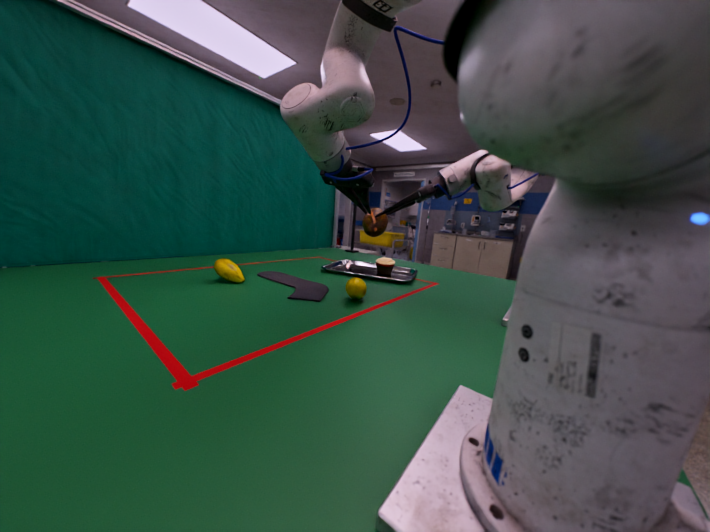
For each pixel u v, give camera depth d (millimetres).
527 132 93
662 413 120
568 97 80
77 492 181
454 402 281
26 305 471
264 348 391
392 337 463
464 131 4182
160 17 2141
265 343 406
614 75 72
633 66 70
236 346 390
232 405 273
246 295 624
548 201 177
